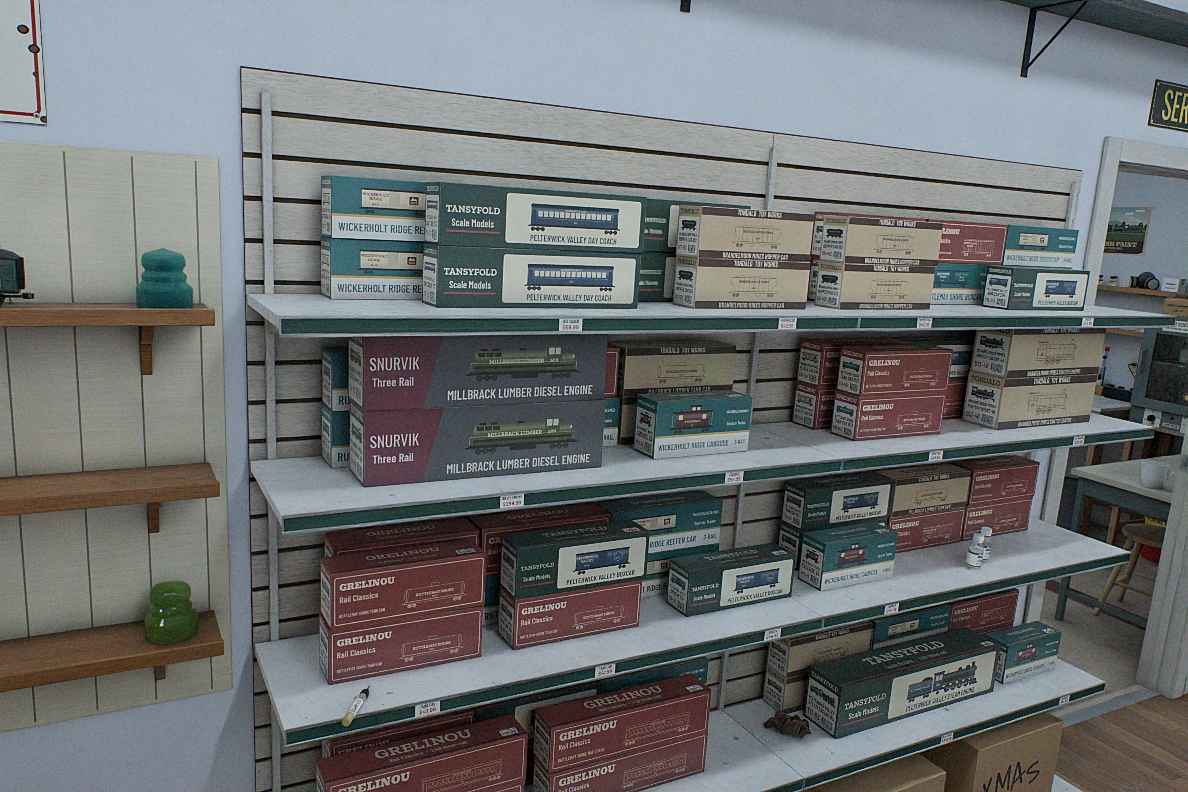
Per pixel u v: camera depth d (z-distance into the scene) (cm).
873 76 228.2
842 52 222.0
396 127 174.0
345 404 169.1
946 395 248.7
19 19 143.0
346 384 168.3
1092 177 277.5
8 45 143.0
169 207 157.9
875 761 228.7
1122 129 279.5
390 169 174.4
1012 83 252.4
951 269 239.2
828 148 224.4
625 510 206.5
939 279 237.8
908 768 247.8
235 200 163.8
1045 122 262.2
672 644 190.5
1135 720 350.3
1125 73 274.6
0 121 144.9
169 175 156.9
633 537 192.1
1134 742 334.8
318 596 185.6
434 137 177.2
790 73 215.9
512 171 186.3
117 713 172.8
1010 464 270.3
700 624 200.7
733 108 210.4
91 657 155.5
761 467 189.4
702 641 192.7
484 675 173.2
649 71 198.0
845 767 223.5
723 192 213.1
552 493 166.5
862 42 224.3
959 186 249.0
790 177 220.7
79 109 149.6
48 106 147.5
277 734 186.4
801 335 233.0
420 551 174.8
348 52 167.7
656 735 207.1
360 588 164.9
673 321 171.3
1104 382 574.6
